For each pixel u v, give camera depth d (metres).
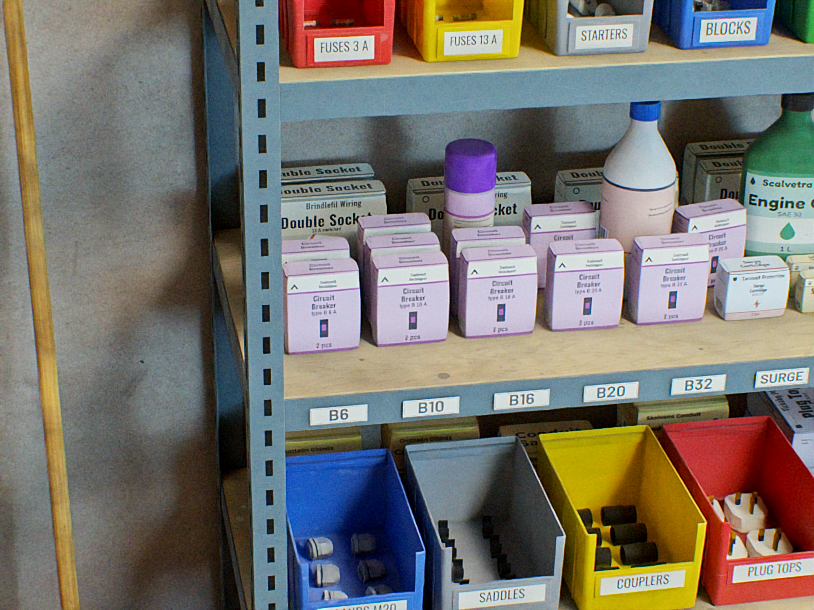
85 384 2.467
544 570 2.297
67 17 2.237
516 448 2.404
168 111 2.315
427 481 2.404
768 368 2.112
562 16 1.900
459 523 2.437
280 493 2.059
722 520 2.414
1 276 2.374
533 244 2.218
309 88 1.853
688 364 2.092
